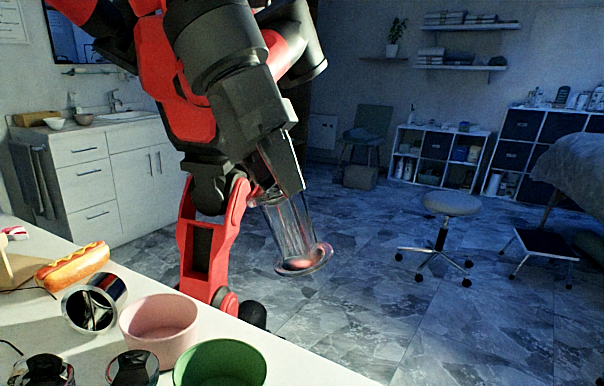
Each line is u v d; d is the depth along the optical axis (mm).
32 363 365
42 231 902
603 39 3230
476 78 3839
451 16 3559
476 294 2310
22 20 2227
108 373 372
